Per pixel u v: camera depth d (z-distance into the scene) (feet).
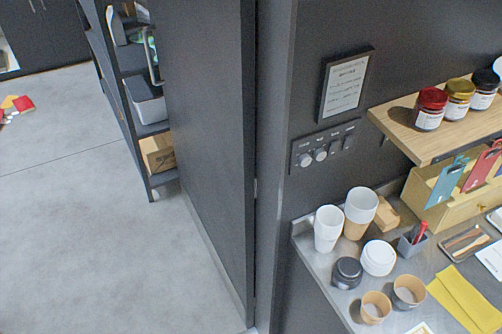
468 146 3.389
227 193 5.010
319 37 2.872
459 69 3.889
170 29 4.908
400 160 4.522
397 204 4.751
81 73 11.436
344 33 2.951
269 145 3.665
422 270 4.203
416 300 3.992
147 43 5.700
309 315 4.754
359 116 3.671
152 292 7.229
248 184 4.303
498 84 3.431
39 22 10.434
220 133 4.431
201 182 6.232
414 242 4.252
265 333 6.299
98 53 8.998
